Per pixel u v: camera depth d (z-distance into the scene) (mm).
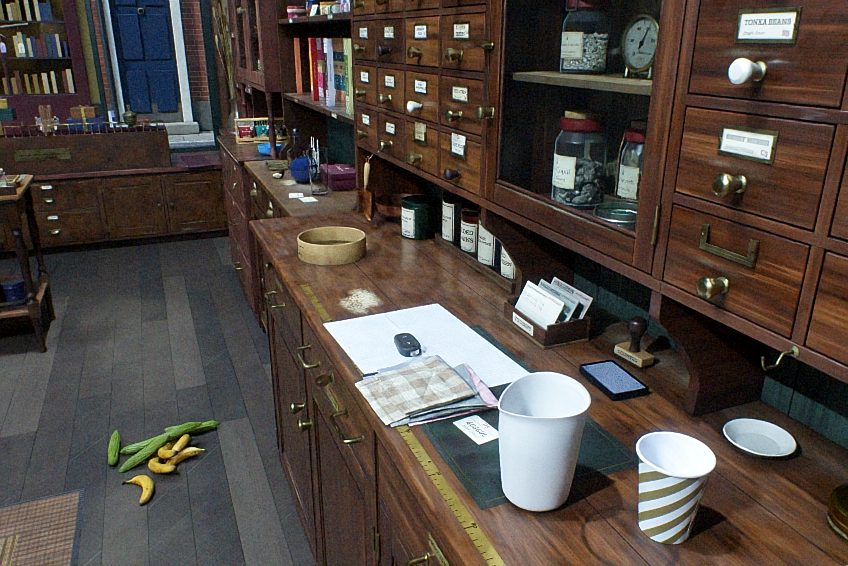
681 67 747
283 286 1662
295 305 1539
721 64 695
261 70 3048
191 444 2426
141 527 2016
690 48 732
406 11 1473
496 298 1353
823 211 611
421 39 1405
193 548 1933
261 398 2736
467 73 1233
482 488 782
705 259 751
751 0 652
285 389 1891
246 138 3546
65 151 4329
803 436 887
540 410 784
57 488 2188
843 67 576
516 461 718
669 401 971
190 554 1911
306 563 1880
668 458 729
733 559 677
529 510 741
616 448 859
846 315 603
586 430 899
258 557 1900
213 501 2129
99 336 3296
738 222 702
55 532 1987
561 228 1011
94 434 2485
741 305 712
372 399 967
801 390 909
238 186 3274
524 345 1146
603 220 923
